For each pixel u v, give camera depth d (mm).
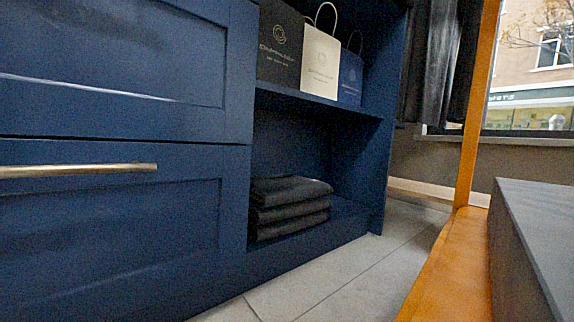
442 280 239
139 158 281
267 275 521
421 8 802
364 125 847
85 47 240
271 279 532
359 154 865
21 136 401
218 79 342
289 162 854
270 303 456
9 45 207
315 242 630
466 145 561
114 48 256
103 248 273
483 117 876
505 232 195
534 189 323
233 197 378
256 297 470
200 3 306
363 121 850
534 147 945
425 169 1282
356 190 876
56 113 228
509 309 133
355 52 878
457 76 713
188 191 333
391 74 762
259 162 760
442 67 985
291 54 541
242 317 416
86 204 257
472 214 495
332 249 693
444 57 985
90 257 266
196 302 410
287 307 449
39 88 218
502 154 1024
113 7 251
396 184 994
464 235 370
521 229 147
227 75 344
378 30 800
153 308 361
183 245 338
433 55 900
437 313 191
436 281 237
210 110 333
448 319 185
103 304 275
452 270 261
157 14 280
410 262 656
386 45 776
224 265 383
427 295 213
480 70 539
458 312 194
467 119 558
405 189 894
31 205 228
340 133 939
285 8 513
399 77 746
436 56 920
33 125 218
